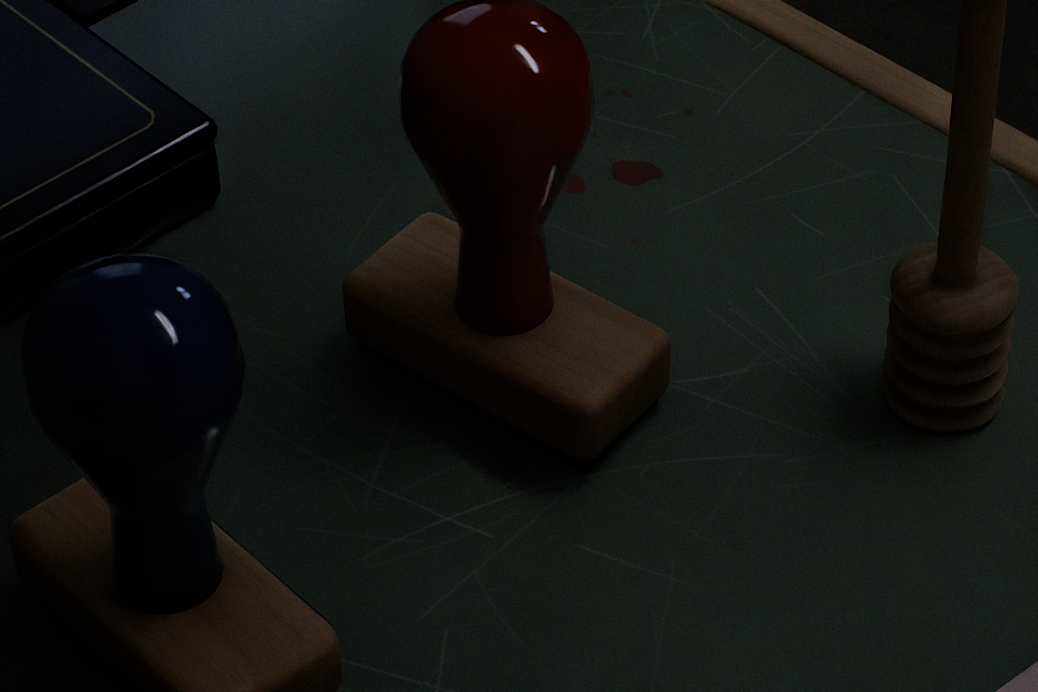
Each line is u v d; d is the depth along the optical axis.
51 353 0.370
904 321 0.449
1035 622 0.431
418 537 0.441
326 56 0.526
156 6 0.536
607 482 0.450
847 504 0.448
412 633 0.427
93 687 0.419
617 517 0.445
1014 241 0.493
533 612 0.431
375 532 0.442
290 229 0.492
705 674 0.423
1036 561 0.440
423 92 0.413
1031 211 0.499
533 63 0.412
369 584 0.434
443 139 0.415
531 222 0.433
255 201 0.497
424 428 0.458
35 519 0.419
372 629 0.428
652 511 0.446
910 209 0.499
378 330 0.459
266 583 0.411
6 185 0.471
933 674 0.424
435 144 0.416
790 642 0.428
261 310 0.477
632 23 0.535
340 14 0.535
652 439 0.457
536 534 0.442
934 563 0.440
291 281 0.482
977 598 0.435
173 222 0.489
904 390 0.456
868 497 0.449
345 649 0.425
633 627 0.429
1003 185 0.504
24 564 0.421
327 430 0.457
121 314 0.369
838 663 0.425
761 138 0.512
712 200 0.500
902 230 0.495
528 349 0.447
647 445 0.456
